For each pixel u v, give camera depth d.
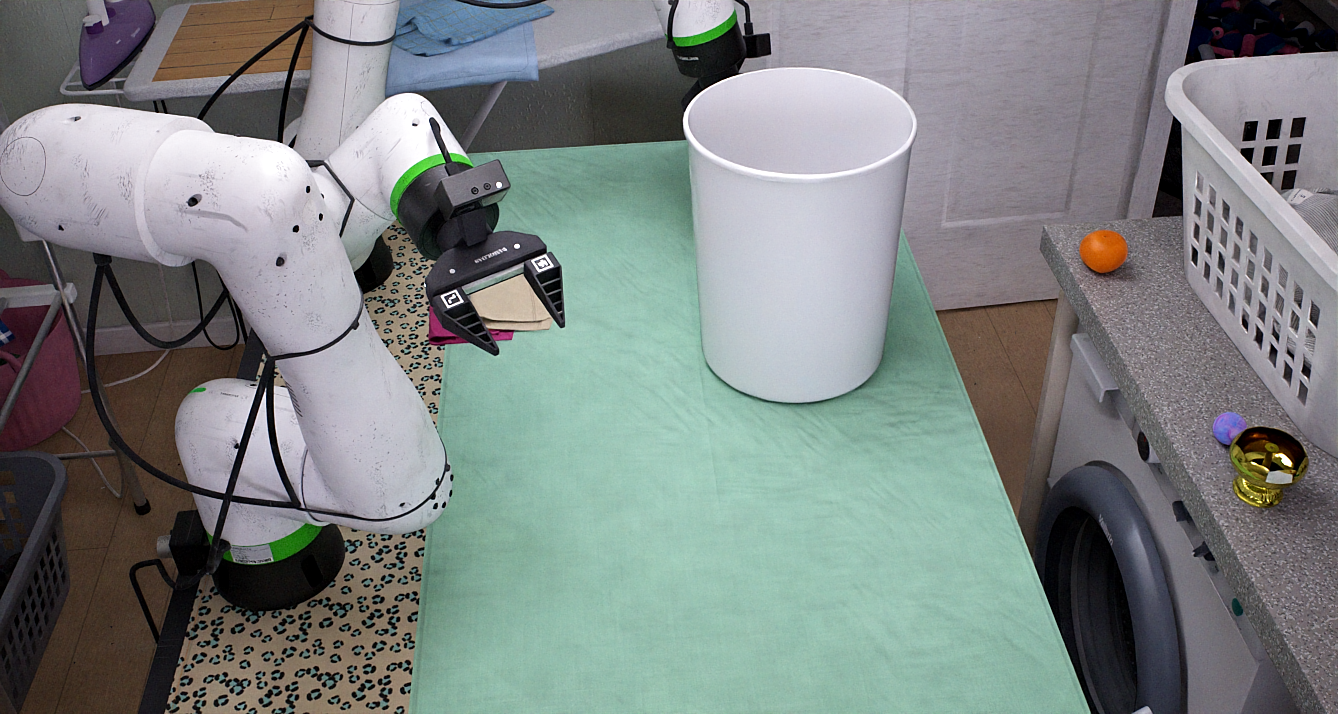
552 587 1.494
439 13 2.378
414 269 2.017
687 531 1.561
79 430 2.859
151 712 1.364
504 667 1.404
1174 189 3.537
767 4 2.610
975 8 2.685
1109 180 2.983
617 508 1.594
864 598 1.472
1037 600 1.463
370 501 1.298
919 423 1.708
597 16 2.415
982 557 1.518
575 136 2.885
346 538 1.562
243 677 1.397
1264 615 1.241
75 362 2.879
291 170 1.017
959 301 3.133
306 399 1.191
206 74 2.257
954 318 3.129
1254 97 1.633
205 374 3.011
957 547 1.531
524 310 1.901
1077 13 2.718
